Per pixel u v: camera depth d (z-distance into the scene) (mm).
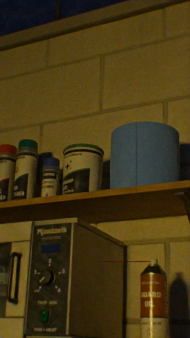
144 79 1647
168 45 1649
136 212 1421
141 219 1489
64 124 1730
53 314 1138
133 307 1412
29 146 1577
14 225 1268
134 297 1420
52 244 1200
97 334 1237
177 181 1216
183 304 1355
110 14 1760
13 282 1214
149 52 1673
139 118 1607
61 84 1795
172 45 1643
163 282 1208
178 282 1380
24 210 1443
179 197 1258
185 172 1477
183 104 1553
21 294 1193
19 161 1564
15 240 1251
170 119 1555
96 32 1802
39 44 1907
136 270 1443
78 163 1437
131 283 1437
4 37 1958
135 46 1710
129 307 1417
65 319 1122
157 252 1434
